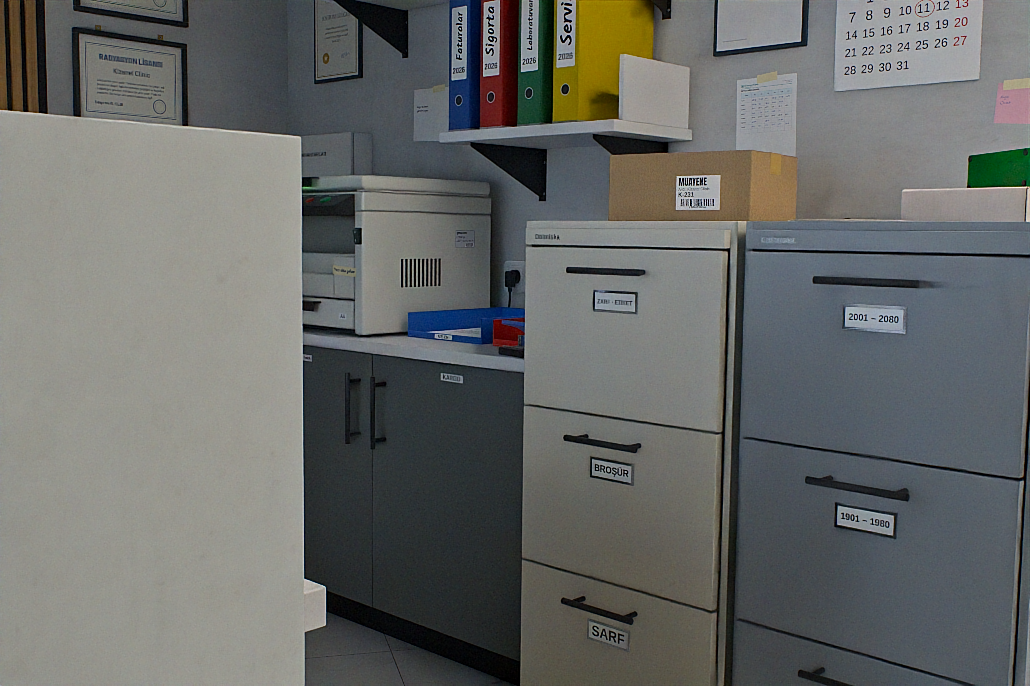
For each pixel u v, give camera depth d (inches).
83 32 120.84
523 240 115.67
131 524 26.74
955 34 83.97
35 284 24.61
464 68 103.73
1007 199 67.96
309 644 104.86
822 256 66.60
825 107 91.72
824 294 66.66
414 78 125.52
